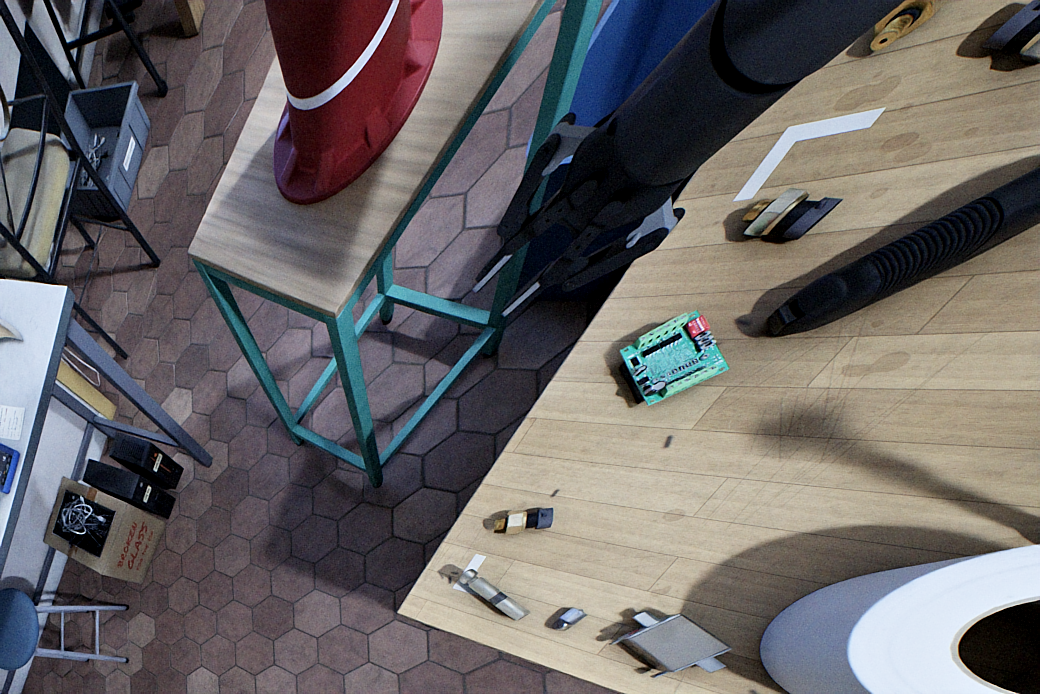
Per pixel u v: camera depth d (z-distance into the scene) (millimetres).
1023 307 433
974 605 378
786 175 494
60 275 2172
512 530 573
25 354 1025
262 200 742
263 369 1121
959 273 447
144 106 1878
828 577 472
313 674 1485
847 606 419
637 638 511
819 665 429
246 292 1626
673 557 519
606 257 420
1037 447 428
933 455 448
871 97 474
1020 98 441
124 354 1926
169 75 1811
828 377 475
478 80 592
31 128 1947
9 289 1050
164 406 1833
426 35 616
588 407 555
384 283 1225
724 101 322
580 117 977
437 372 1297
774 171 497
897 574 415
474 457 1246
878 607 396
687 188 525
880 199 468
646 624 517
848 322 471
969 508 440
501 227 438
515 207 423
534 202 848
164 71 1823
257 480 1597
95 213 2008
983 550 437
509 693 1204
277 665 1559
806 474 479
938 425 448
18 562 1978
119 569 1728
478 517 607
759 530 491
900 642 392
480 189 1261
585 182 387
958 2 457
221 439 1682
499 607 573
